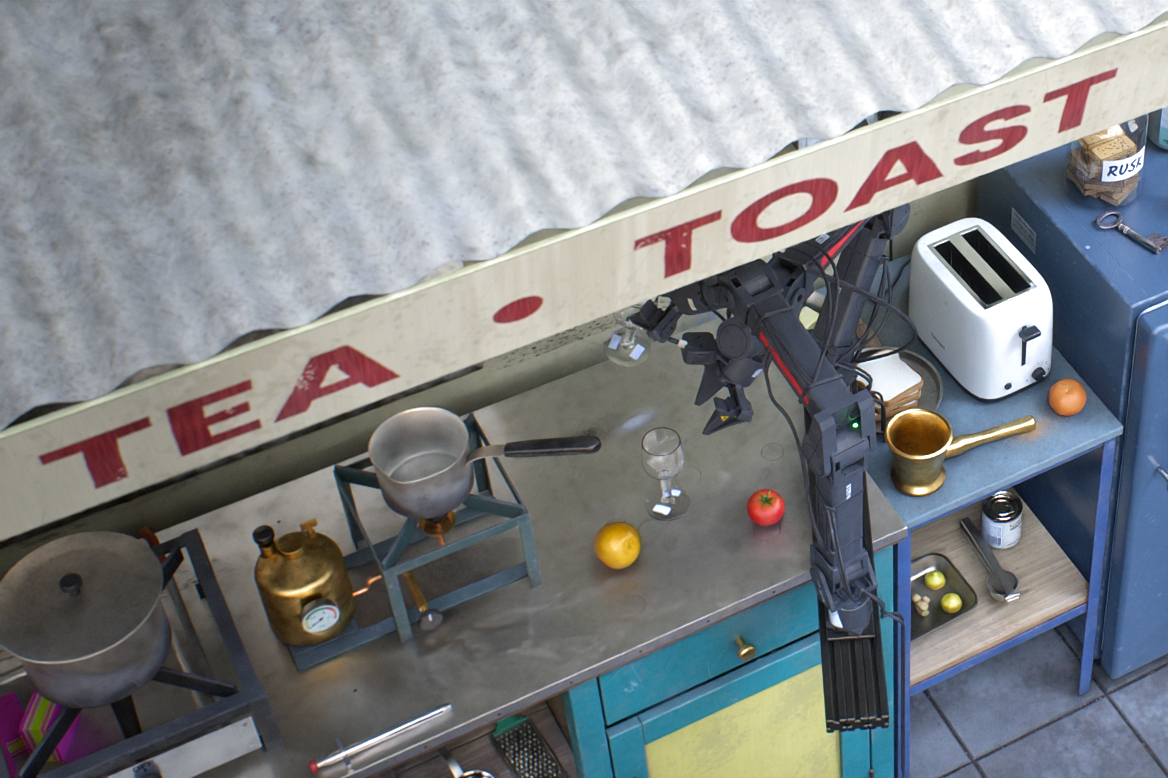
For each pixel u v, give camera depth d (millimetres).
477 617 3081
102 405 1509
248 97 1669
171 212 1601
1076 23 1850
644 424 3373
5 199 1595
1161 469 3573
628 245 1703
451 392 3413
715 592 3128
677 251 1747
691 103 1736
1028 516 3929
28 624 2725
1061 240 3507
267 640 3039
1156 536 3721
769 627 3237
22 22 1687
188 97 1678
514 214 1640
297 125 1671
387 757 2901
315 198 1622
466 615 3083
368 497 3243
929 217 3783
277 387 1602
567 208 1665
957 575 3786
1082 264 3468
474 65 1733
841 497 2846
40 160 1610
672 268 1762
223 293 1558
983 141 1869
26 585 2772
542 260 1656
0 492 1524
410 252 1611
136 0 1727
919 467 3302
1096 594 3793
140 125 1642
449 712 2958
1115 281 3407
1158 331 3336
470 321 1668
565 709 3153
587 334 3499
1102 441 3476
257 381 1583
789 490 3280
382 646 3038
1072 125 1929
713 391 3176
